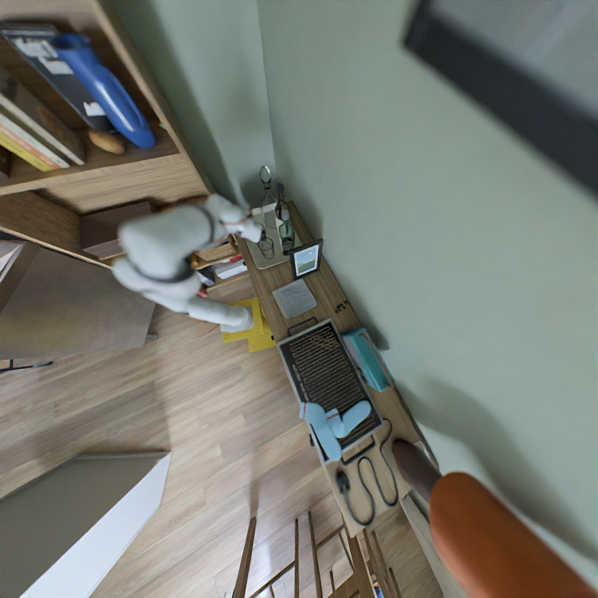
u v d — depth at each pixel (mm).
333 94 353
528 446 268
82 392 1195
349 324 688
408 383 535
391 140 278
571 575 225
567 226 157
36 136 423
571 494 239
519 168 169
